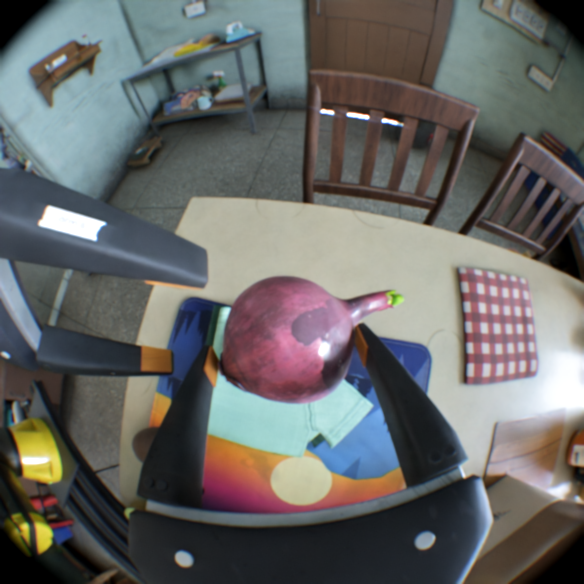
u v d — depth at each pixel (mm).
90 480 179
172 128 1789
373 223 332
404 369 88
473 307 271
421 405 71
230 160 1474
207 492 208
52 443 178
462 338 264
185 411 81
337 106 400
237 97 1344
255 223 342
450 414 230
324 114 1661
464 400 234
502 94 887
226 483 214
